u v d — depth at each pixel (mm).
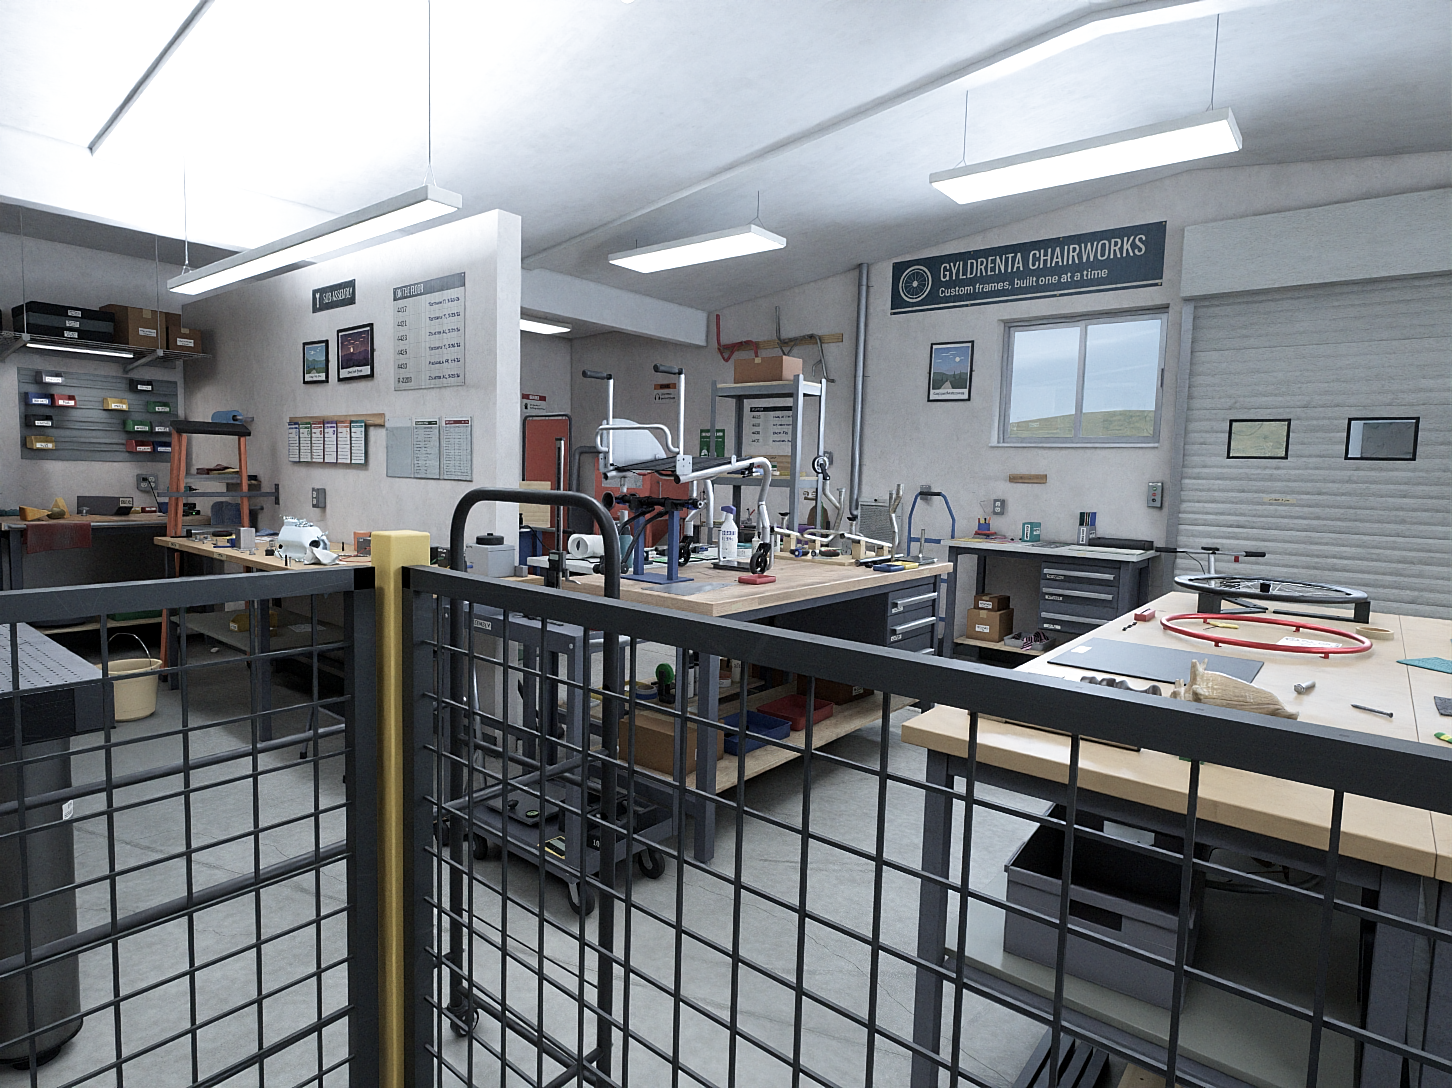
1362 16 3088
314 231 3002
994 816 3139
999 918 1642
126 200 3960
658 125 3973
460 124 3843
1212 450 4878
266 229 4457
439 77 3451
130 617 5257
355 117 3722
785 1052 1827
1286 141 4320
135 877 2499
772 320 6927
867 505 6423
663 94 3698
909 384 6151
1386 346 4352
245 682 4697
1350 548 4472
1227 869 347
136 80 3333
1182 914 354
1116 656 2087
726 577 3155
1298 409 4605
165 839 2752
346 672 739
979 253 5760
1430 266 4097
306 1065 1746
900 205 5176
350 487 4336
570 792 2258
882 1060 1811
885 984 2082
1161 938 1370
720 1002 1993
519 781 1317
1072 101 4002
